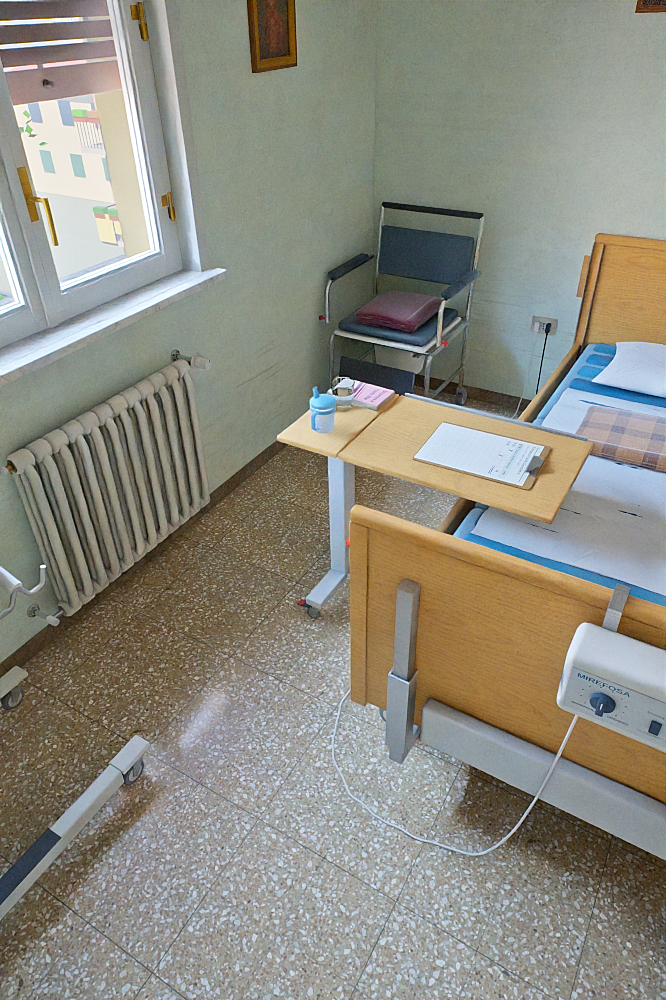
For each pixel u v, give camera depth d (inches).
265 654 89.64
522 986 59.77
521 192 118.46
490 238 125.10
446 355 141.92
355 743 78.82
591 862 67.86
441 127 119.75
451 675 61.82
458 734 62.95
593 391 101.85
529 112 111.75
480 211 123.58
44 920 64.82
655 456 83.42
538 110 110.96
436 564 55.68
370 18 114.79
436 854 68.69
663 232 110.73
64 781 75.97
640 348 103.62
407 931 63.27
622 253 109.54
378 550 58.33
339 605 96.47
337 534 91.86
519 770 61.08
